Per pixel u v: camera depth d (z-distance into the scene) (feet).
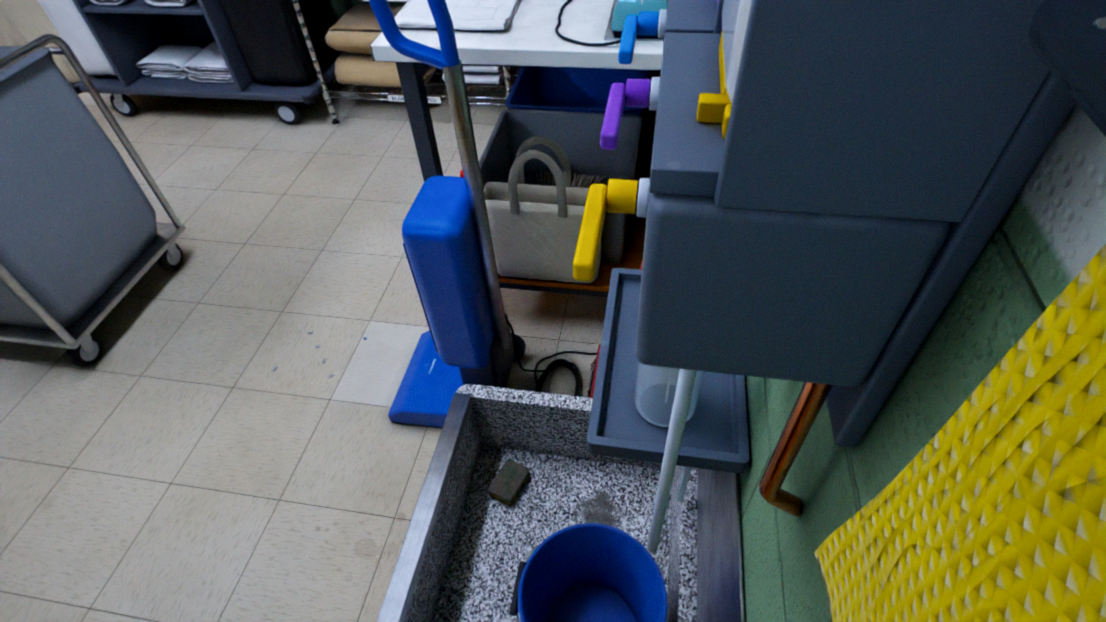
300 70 8.418
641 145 6.945
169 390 5.710
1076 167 0.708
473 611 4.108
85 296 5.751
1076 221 0.699
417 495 4.854
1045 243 0.750
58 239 5.393
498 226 5.031
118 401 5.648
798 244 0.918
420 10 4.279
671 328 1.105
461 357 4.705
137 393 5.703
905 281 0.934
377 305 6.365
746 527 2.358
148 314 6.430
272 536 4.675
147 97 9.948
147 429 5.416
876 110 0.748
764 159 0.823
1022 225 0.799
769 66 0.731
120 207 5.996
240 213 7.604
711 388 2.664
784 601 1.740
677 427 1.791
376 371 5.751
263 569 4.503
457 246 3.864
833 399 1.316
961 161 0.777
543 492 4.681
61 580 4.517
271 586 4.414
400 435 5.249
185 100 9.810
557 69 7.394
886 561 0.512
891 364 1.075
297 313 6.340
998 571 0.356
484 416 4.634
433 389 5.260
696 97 1.034
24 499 4.994
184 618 4.289
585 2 4.295
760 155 0.820
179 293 6.634
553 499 4.638
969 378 0.891
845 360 1.088
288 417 5.434
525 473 4.685
